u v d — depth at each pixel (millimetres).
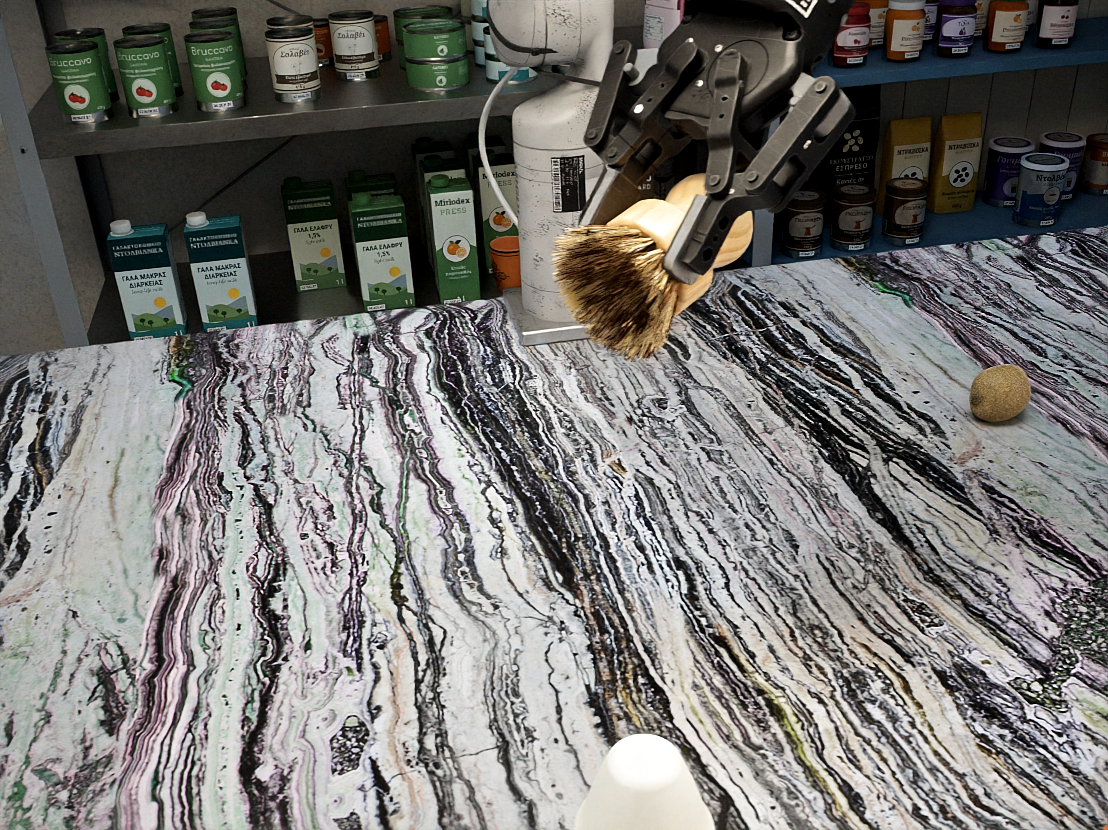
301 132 1724
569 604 751
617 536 817
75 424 993
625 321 538
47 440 970
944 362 1034
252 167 2168
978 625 718
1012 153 2382
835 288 1190
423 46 1765
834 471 881
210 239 1846
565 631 728
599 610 745
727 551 796
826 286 1196
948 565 773
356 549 815
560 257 546
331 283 2079
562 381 1030
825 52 528
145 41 1700
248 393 1032
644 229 526
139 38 1724
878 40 2198
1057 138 2425
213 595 774
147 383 1057
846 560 782
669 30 1857
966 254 1259
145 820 606
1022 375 917
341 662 710
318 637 732
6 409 1023
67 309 1772
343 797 615
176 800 617
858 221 2216
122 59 1676
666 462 902
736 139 510
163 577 794
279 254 2247
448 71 1784
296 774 631
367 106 1727
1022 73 2430
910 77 2072
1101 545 786
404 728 658
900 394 985
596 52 988
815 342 1080
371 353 1096
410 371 1059
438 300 2017
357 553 810
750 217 558
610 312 549
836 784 610
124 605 768
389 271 1953
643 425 955
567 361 1065
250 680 699
